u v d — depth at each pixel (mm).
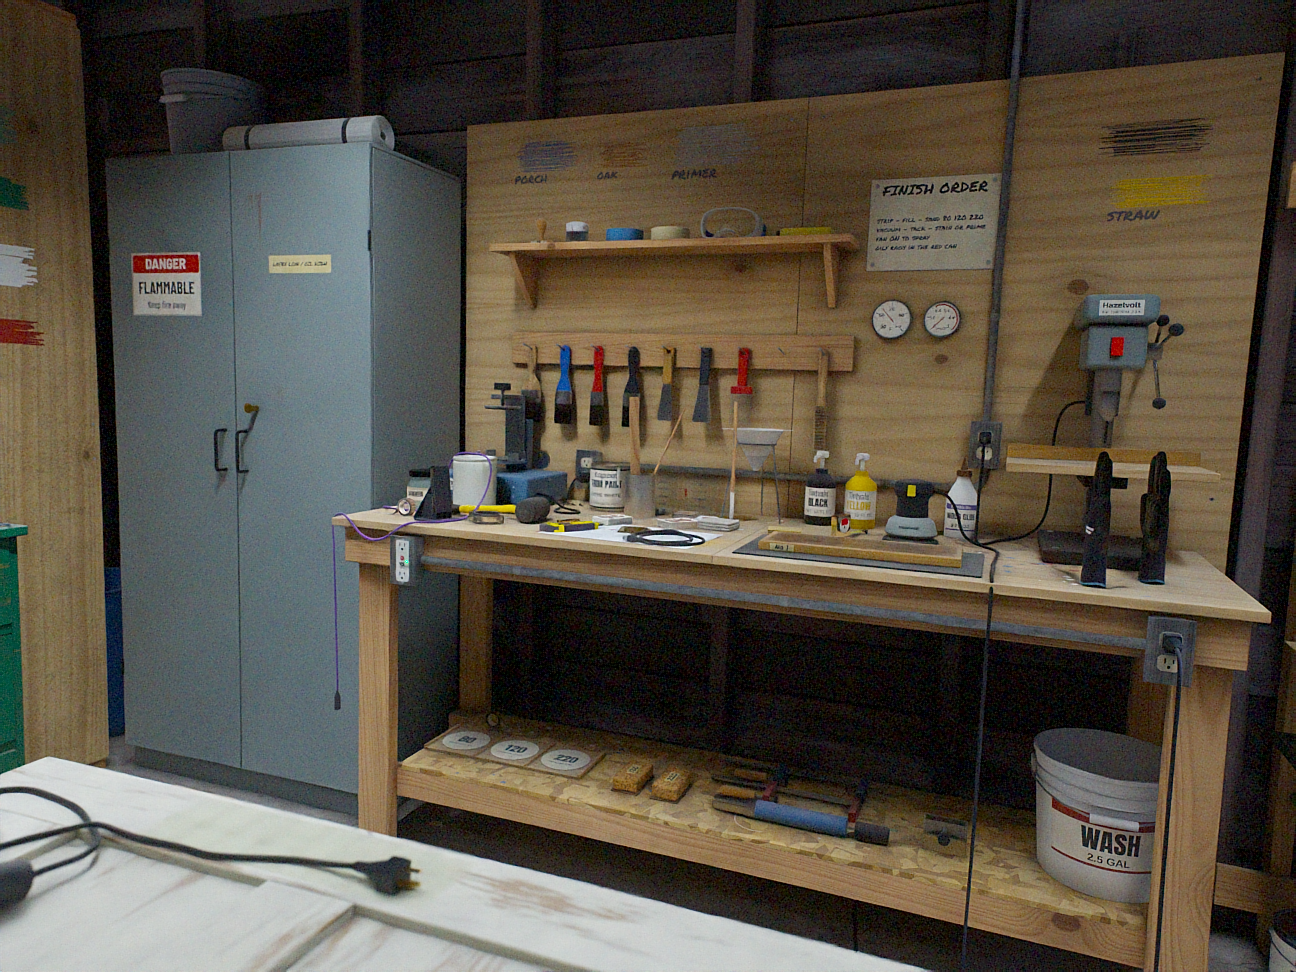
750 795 2150
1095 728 2306
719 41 2486
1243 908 2064
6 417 2462
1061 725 2334
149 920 832
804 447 2401
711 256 2444
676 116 2444
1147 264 2083
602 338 2560
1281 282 2000
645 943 797
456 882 883
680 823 2036
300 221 2394
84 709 2732
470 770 2275
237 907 835
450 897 858
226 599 2608
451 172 2822
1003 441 2225
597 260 2564
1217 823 1620
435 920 821
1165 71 2039
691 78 2523
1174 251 2062
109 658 3007
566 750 2393
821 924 2110
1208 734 1611
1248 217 2008
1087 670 2300
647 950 787
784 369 2384
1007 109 2157
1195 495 2091
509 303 2677
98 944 797
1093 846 1787
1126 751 1974
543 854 2377
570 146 2561
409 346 2502
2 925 822
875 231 2285
